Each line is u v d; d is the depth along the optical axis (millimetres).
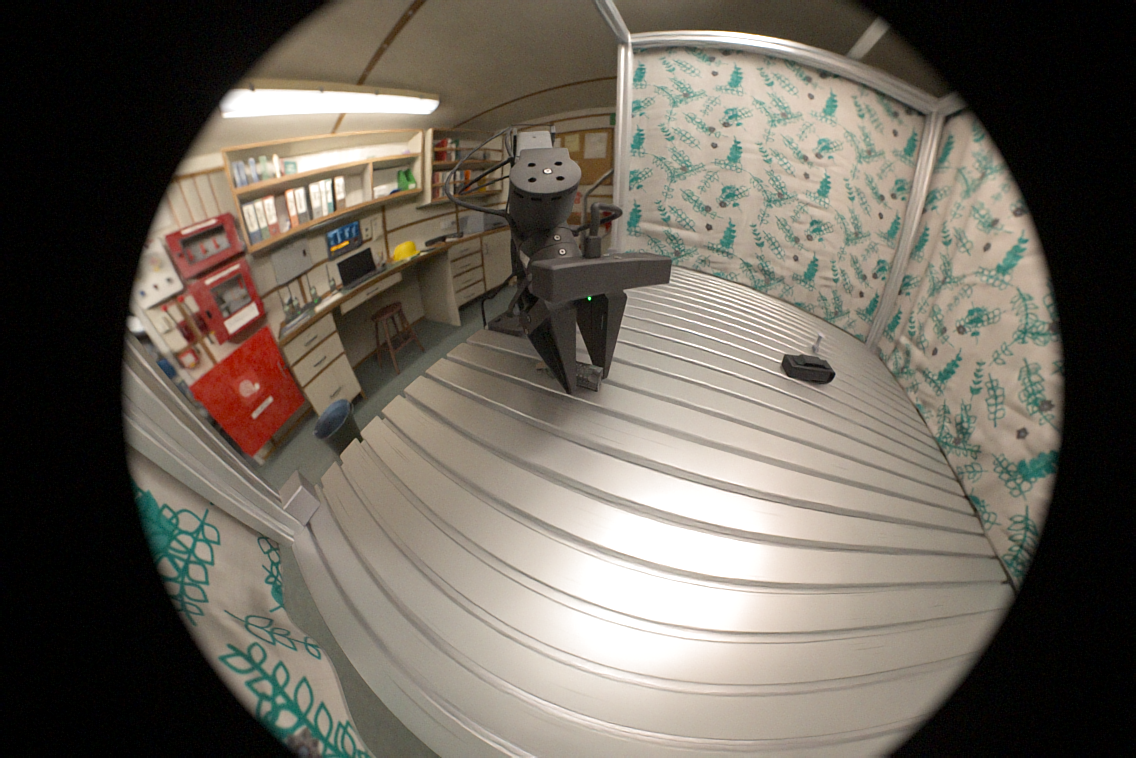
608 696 71
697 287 619
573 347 246
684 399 289
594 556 161
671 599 131
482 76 545
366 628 72
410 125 837
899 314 363
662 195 657
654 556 160
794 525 160
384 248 1474
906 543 87
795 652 67
